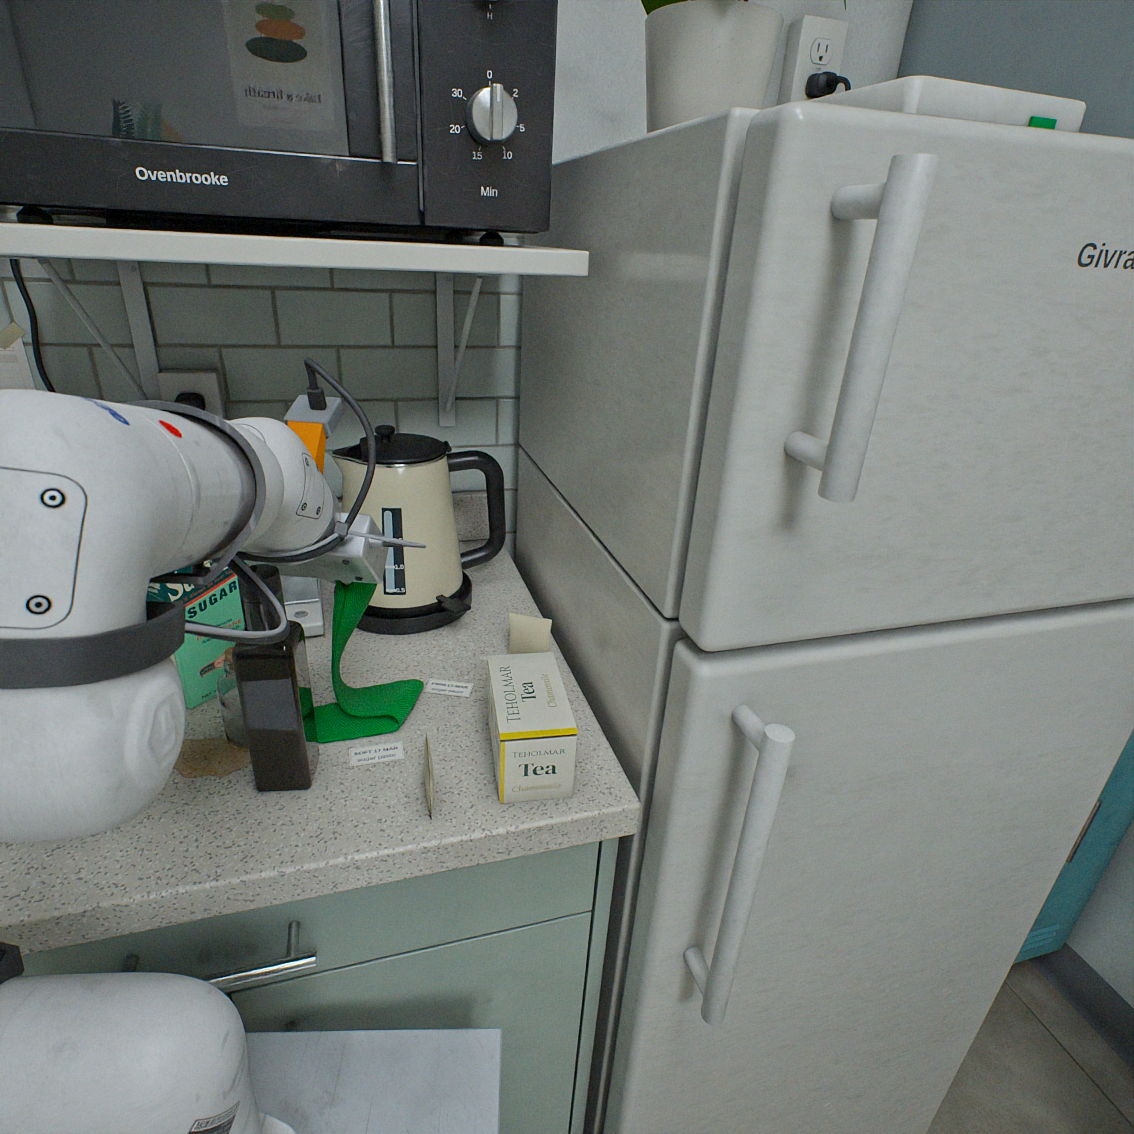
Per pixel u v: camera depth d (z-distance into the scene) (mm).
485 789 619
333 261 566
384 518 805
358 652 810
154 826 564
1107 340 494
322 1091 536
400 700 707
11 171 493
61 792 226
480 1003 733
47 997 324
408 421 1028
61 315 855
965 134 400
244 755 644
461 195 578
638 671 638
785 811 624
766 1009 768
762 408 439
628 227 583
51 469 221
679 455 524
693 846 608
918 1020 889
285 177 539
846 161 387
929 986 856
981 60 878
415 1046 569
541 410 895
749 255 413
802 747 592
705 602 504
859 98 694
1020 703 654
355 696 721
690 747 556
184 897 515
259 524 369
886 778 645
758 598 506
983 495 525
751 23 602
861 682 578
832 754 608
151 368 900
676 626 579
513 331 1014
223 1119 328
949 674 606
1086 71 757
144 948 576
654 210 532
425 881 633
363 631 853
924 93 641
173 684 268
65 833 237
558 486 846
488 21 532
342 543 540
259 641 348
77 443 229
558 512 855
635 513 617
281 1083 540
